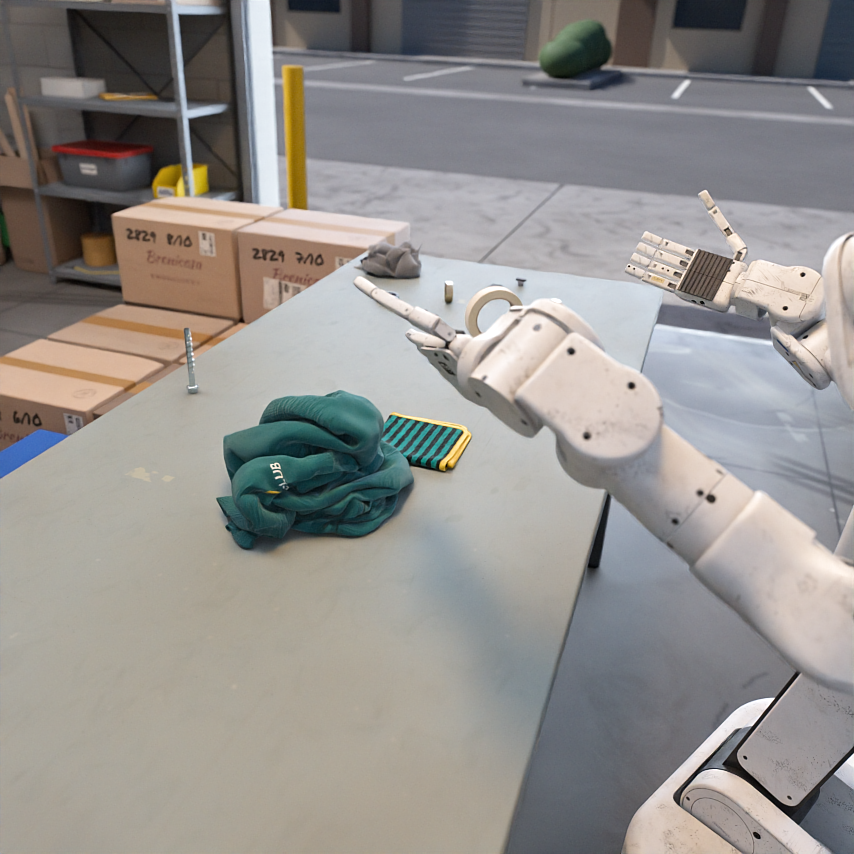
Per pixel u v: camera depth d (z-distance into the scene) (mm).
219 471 1105
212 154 4177
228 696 749
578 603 2120
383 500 1031
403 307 798
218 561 928
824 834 1175
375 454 996
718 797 1097
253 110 3966
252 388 1344
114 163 3941
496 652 813
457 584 907
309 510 976
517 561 949
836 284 623
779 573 583
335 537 978
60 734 704
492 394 678
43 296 4101
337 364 1446
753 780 1104
